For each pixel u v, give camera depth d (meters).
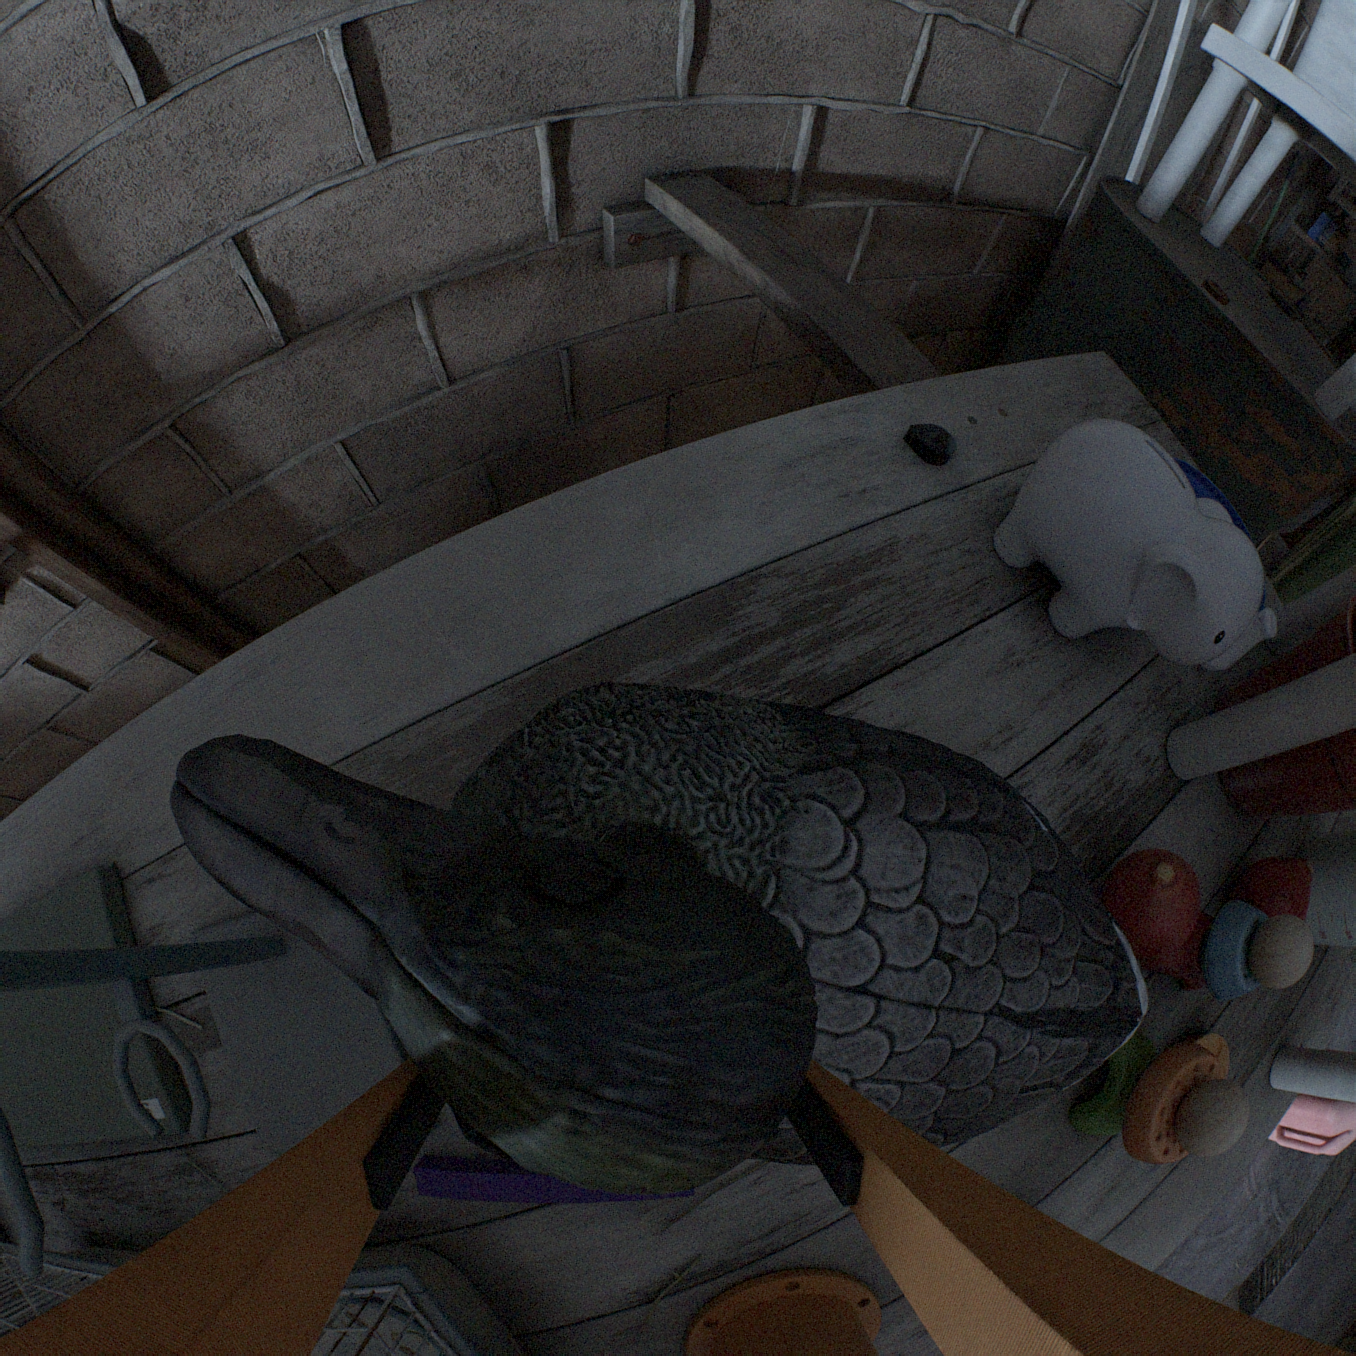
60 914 0.235
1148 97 0.459
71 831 0.273
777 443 0.388
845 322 0.497
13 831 0.264
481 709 0.322
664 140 0.542
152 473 0.591
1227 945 0.226
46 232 0.212
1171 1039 0.273
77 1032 0.212
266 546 0.874
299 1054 0.244
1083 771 0.329
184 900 0.273
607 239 0.659
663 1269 0.228
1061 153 0.667
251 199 0.365
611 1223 0.238
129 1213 0.184
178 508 0.676
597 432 1.089
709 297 0.868
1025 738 0.334
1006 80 0.494
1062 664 0.352
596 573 0.349
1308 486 0.399
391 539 1.063
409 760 0.311
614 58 0.399
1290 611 0.341
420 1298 0.151
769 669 0.338
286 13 0.185
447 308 0.669
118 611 0.656
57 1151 0.185
